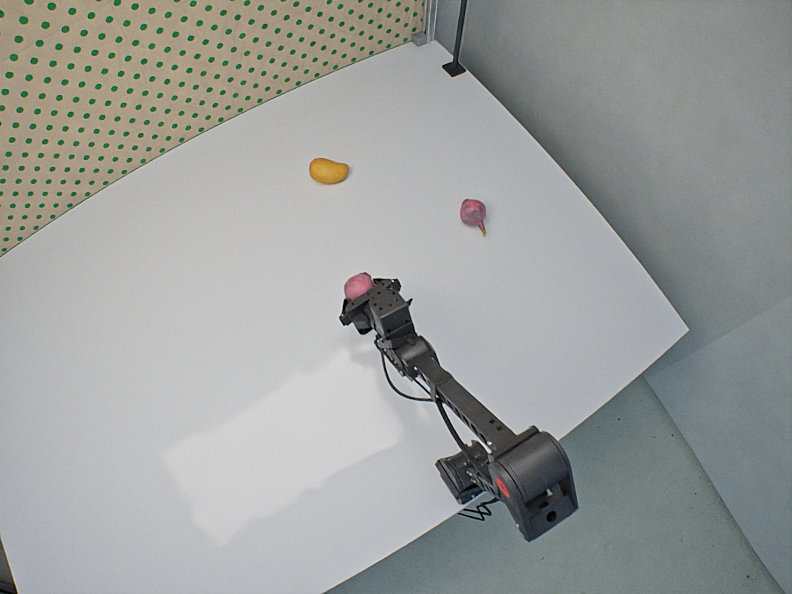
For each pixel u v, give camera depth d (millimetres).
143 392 1173
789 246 1027
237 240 1336
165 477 1096
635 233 1606
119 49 1054
